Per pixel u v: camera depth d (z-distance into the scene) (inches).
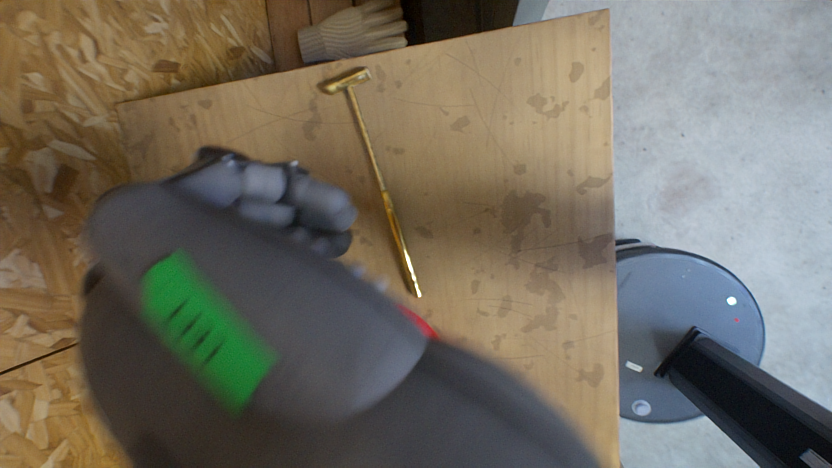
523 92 10.82
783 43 35.97
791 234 38.43
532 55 10.61
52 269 11.49
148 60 15.65
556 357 11.91
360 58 11.65
